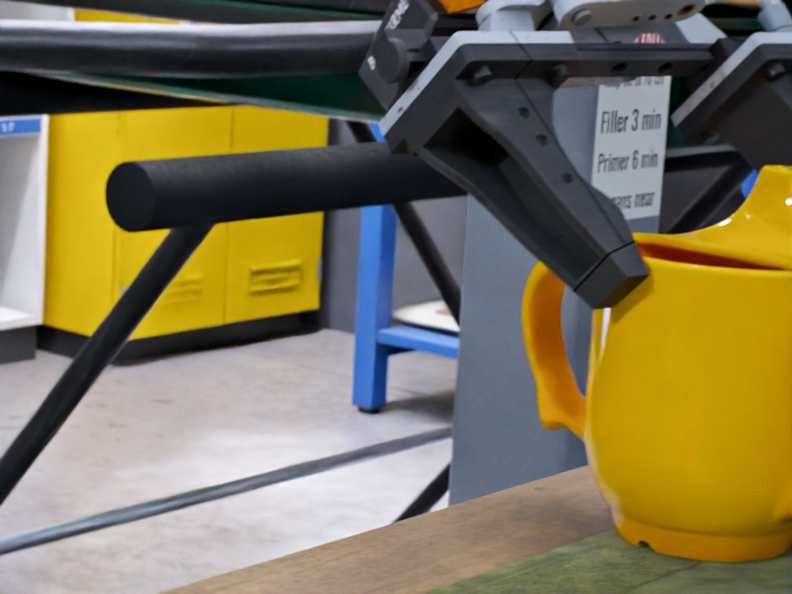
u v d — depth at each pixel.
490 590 0.566
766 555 0.606
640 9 0.633
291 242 4.622
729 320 0.577
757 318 0.577
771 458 0.586
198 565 3.051
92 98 2.237
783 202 0.618
